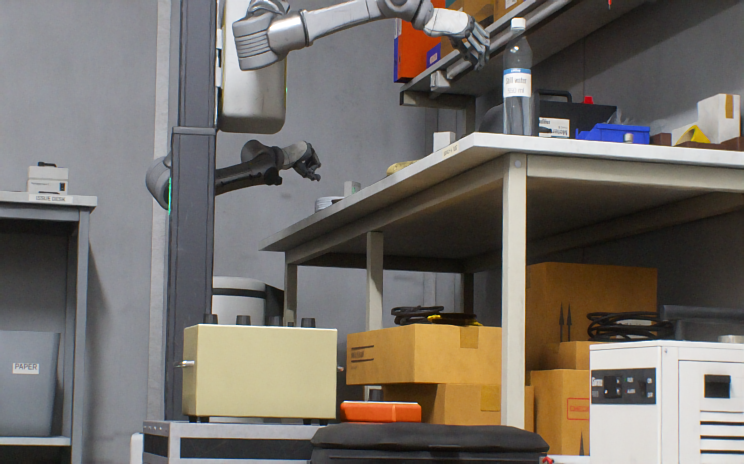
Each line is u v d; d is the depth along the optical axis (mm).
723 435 2971
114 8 6109
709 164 3467
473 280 5739
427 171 3665
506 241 3357
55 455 5924
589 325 3687
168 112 6135
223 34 4175
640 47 4515
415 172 3713
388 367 3763
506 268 3351
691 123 4185
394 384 3846
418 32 5639
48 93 6017
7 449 5879
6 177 5952
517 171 3360
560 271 3942
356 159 6326
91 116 6054
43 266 5963
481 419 3546
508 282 3338
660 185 3457
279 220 6222
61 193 5715
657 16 4413
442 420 3540
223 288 5542
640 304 4003
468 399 3541
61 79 6034
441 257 5689
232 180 4568
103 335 6004
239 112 4106
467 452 3068
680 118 4249
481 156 3433
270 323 3317
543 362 3760
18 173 5964
